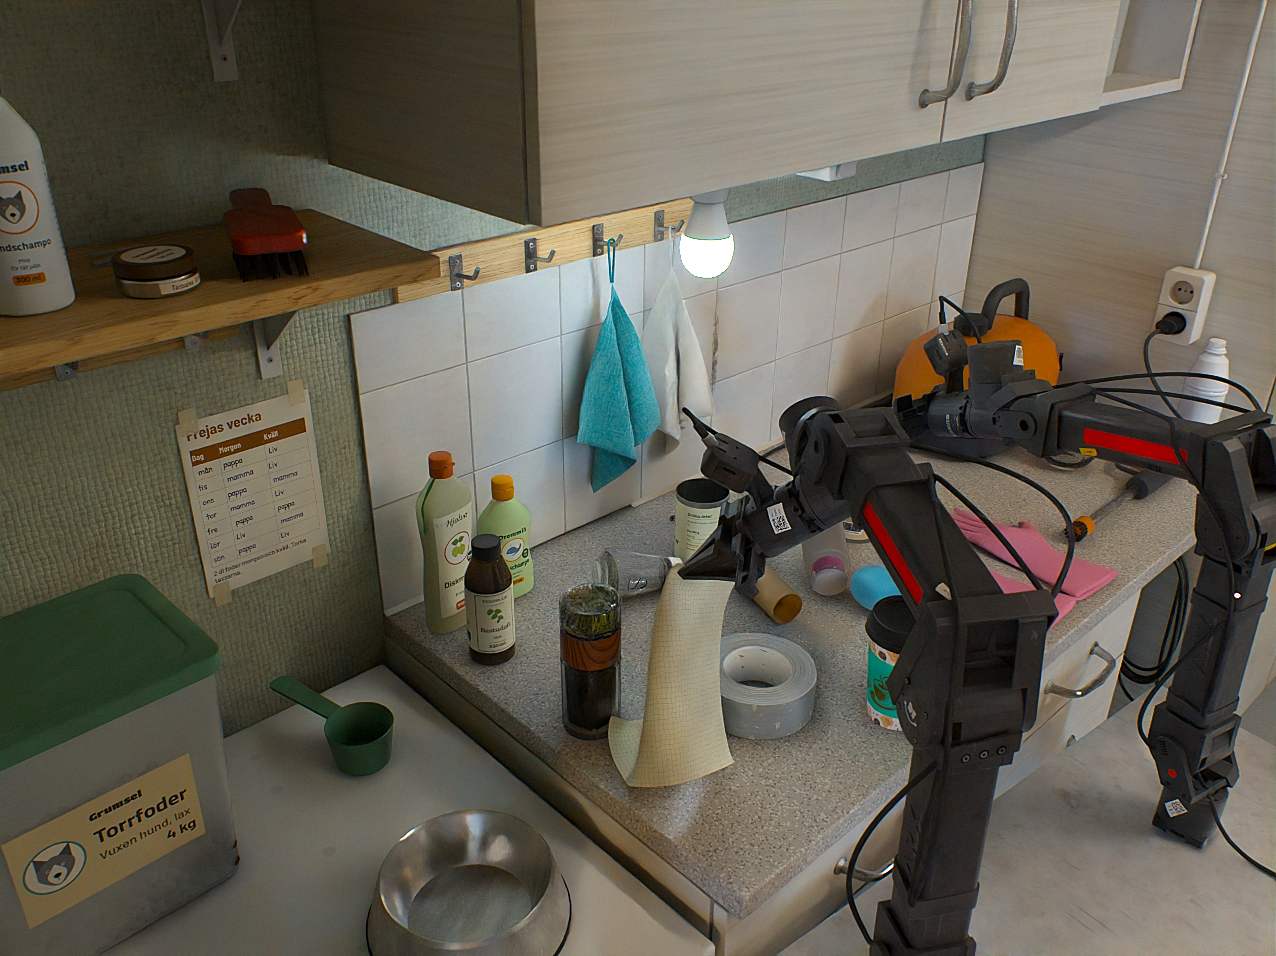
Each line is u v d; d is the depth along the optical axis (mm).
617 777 1126
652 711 1074
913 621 1154
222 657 1246
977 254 2078
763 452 1815
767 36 1009
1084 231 1913
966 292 2121
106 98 962
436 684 1329
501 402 1393
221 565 1200
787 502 1007
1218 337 1803
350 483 1285
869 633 1161
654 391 1546
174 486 1133
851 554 1527
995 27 1265
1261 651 2367
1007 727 785
